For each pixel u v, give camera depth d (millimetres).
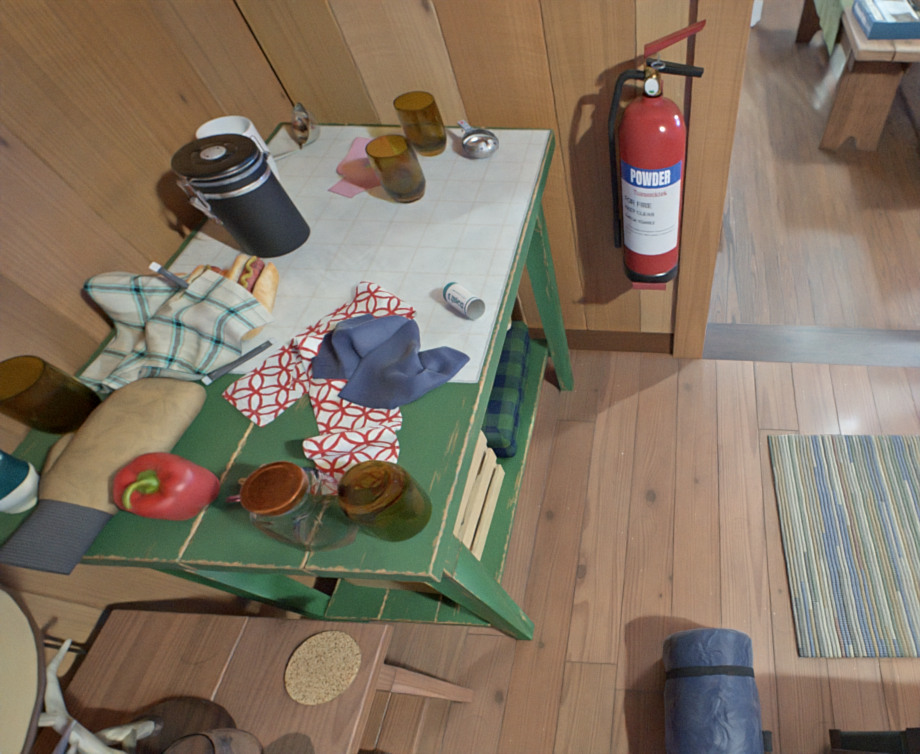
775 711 1158
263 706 641
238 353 690
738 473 1475
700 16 889
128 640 683
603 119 1064
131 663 668
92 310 718
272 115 1021
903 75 2711
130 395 609
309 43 973
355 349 668
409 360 650
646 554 1350
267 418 641
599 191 1208
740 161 2298
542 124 1081
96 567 740
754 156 2319
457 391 665
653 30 924
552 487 1454
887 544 1355
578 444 1528
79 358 705
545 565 1337
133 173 763
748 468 1483
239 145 713
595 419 1575
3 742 333
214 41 886
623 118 961
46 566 518
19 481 557
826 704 1165
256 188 723
